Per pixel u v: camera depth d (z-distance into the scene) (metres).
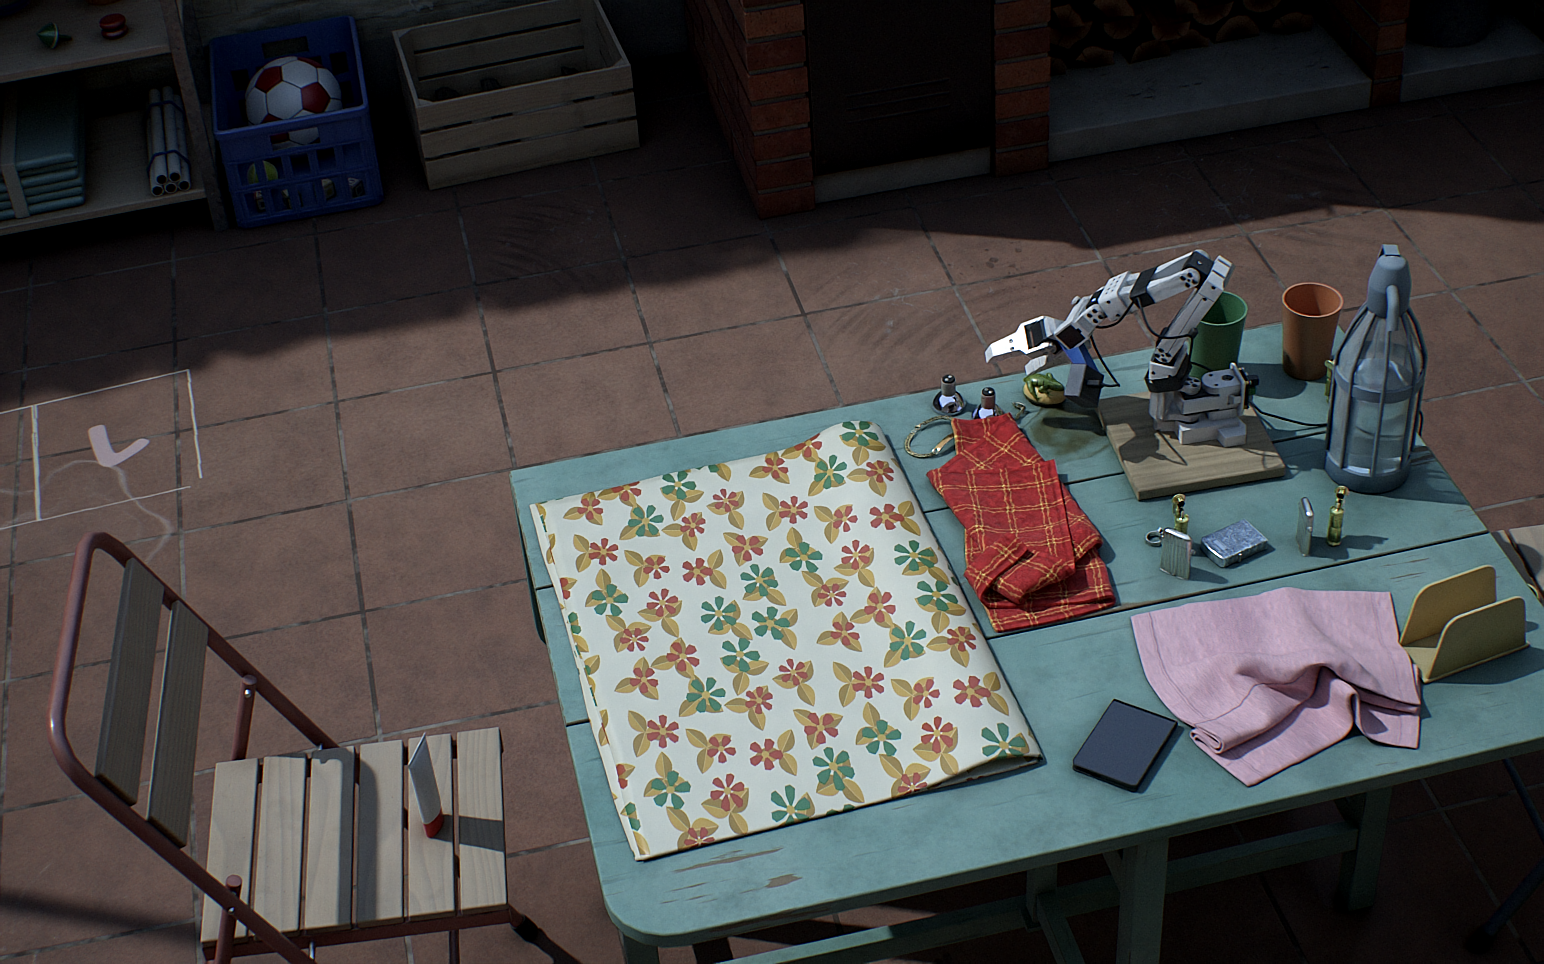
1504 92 4.836
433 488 4.005
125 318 4.489
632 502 2.761
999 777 2.382
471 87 5.064
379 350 4.344
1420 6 4.815
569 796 3.410
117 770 2.442
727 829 2.344
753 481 2.778
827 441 2.802
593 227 4.634
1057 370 2.925
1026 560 2.593
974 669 2.472
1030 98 4.583
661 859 2.323
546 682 3.605
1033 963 3.109
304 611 3.773
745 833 2.340
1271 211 4.525
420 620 3.737
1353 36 4.825
